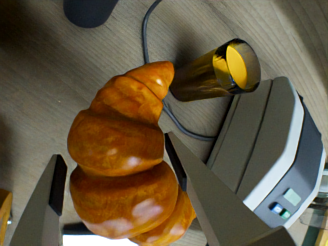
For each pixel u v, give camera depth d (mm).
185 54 347
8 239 182
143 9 309
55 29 236
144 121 96
